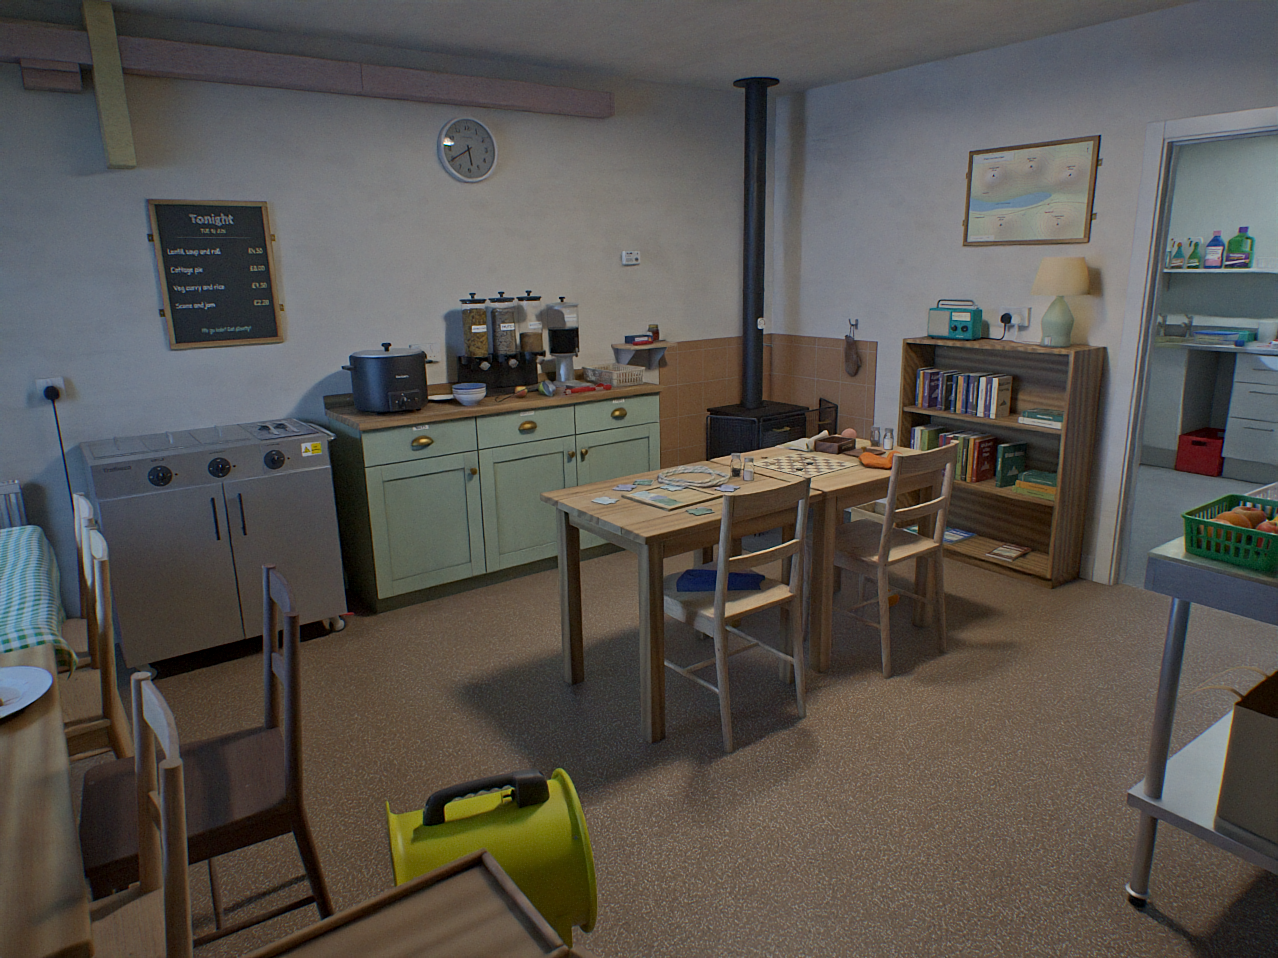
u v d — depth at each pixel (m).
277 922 2.061
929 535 3.495
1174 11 3.450
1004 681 3.148
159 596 3.178
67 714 2.160
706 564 3.128
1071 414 3.798
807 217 5.177
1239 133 3.338
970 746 2.738
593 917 1.805
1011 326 4.230
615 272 4.772
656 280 4.950
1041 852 2.249
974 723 2.871
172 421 3.601
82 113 3.226
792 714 2.951
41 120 3.158
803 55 4.156
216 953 1.972
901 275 4.701
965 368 4.440
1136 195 3.674
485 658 3.414
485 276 4.316
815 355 5.292
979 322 4.210
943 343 4.225
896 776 2.589
